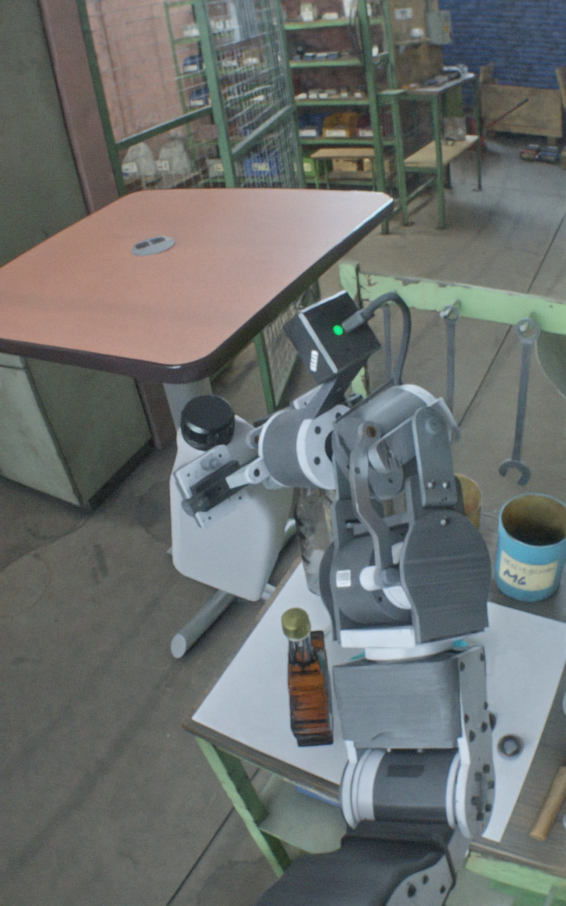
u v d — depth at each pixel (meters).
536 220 3.923
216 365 0.911
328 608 0.415
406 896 0.273
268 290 1.034
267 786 1.013
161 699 1.675
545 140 5.677
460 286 0.735
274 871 1.284
